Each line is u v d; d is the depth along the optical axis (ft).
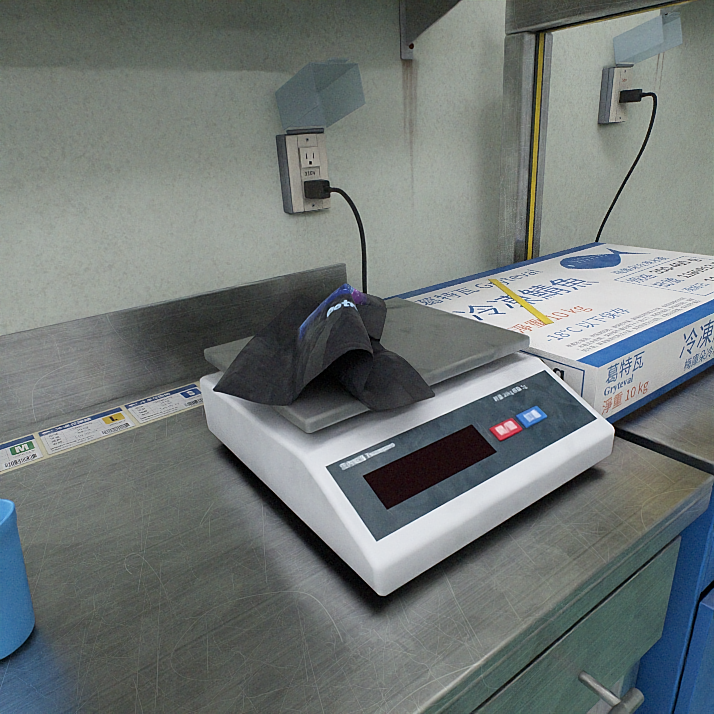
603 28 4.120
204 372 2.774
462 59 3.431
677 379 2.239
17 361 2.270
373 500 1.390
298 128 2.923
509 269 3.166
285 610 1.337
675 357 2.171
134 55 2.389
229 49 2.611
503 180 3.508
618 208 4.898
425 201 3.573
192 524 1.664
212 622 1.317
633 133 4.716
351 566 1.374
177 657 1.233
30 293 2.407
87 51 2.286
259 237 2.965
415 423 1.606
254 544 1.564
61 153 2.331
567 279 2.888
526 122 3.312
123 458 2.046
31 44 2.172
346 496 1.382
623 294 2.582
